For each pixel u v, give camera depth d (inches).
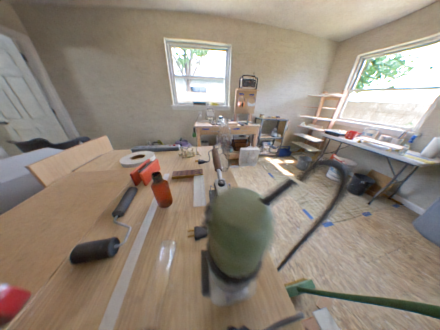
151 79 72.12
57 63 58.88
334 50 79.82
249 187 66.83
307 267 32.98
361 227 44.18
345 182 3.73
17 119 63.50
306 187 67.46
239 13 59.36
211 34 65.84
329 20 58.04
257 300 6.74
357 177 63.88
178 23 60.87
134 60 65.72
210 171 20.39
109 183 16.31
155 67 69.38
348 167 66.58
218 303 6.62
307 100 96.70
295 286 25.26
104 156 24.96
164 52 66.47
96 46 59.10
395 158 44.37
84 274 7.38
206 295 5.25
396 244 37.44
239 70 77.95
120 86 70.82
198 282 7.49
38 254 7.95
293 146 119.30
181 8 56.29
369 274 30.45
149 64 68.07
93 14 52.49
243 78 75.00
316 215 49.79
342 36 70.44
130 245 9.36
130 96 74.60
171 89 77.83
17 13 46.82
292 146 119.08
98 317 5.75
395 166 57.33
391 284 27.98
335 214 50.21
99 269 7.73
